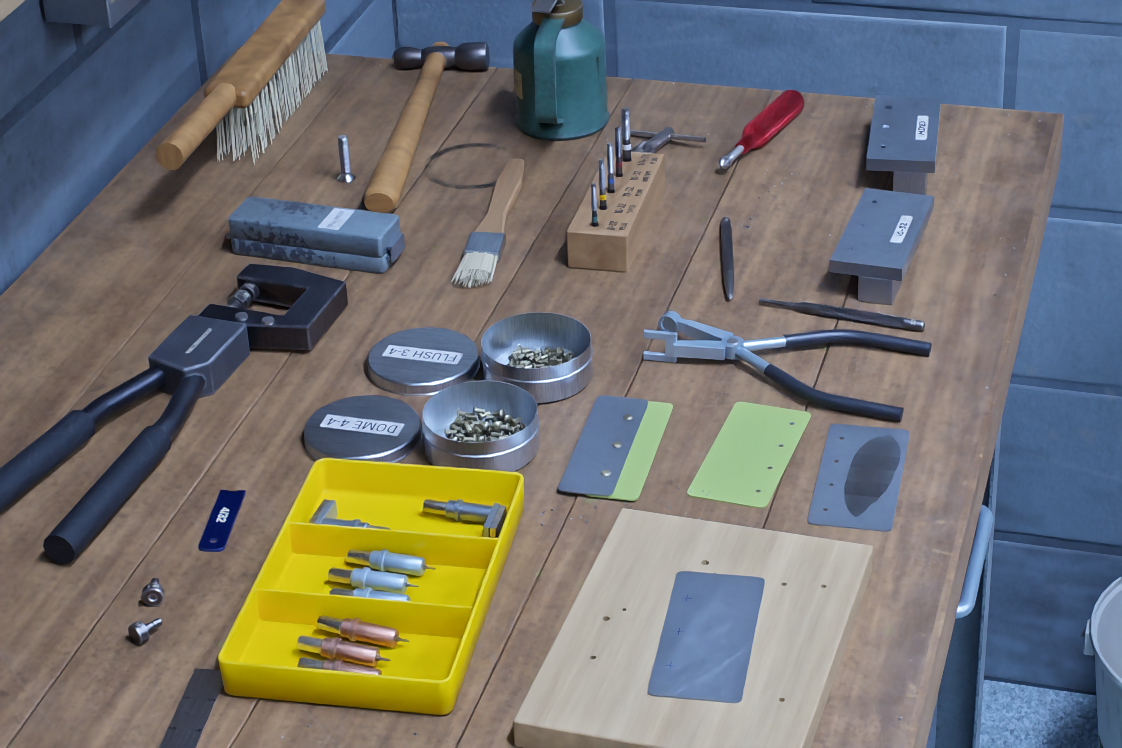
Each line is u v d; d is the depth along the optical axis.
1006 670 2.654
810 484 1.433
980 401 1.504
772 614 1.296
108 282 1.683
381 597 1.331
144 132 1.897
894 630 1.309
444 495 1.429
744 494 1.425
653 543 1.357
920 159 1.732
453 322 1.616
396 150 1.800
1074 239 2.355
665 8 2.346
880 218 1.657
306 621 1.329
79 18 1.702
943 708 2.153
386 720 1.260
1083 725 2.598
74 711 1.277
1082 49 2.250
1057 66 2.265
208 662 1.309
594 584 1.326
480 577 1.362
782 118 1.836
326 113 1.909
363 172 1.816
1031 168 1.777
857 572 1.325
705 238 1.703
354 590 1.337
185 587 1.369
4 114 1.675
